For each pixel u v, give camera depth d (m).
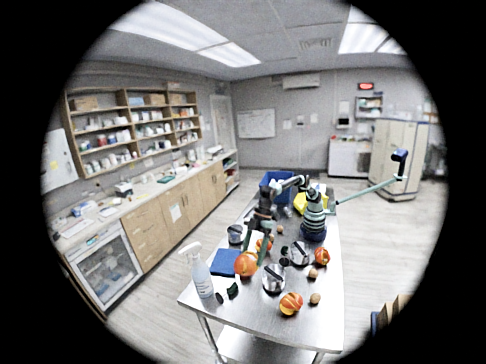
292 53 2.635
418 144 2.575
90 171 1.686
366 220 2.627
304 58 2.921
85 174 1.624
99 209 1.736
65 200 1.598
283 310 0.709
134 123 2.112
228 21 1.480
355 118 4.006
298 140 4.699
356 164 3.941
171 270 2.074
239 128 5.176
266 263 0.982
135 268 1.812
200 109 3.678
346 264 1.923
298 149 4.784
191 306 0.769
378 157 3.212
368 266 1.844
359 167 3.947
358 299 1.509
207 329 0.930
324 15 1.405
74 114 1.521
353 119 4.031
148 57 2.115
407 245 2.009
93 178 1.880
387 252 1.978
